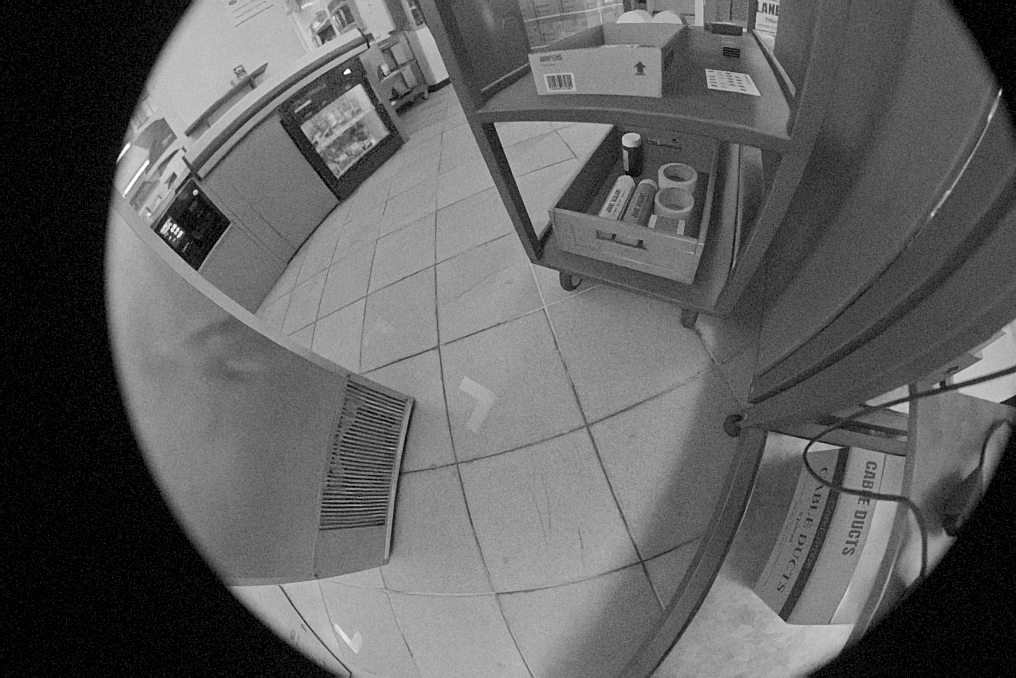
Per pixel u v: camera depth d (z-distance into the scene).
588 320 0.720
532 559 0.400
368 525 0.394
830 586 0.114
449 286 0.871
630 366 0.630
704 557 0.273
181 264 0.145
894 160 0.138
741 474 0.342
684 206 0.641
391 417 0.550
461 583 0.363
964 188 0.063
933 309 0.091
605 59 0.266
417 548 0.415
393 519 0.460
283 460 0.256
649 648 0.181
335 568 0.241
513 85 0.401
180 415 0.106
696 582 0.248
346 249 1.145
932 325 0.090
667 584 0.327
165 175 0.617
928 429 0.084
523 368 0.672
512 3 1.474
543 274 0.832
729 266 0.543
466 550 0.417
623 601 0.318
